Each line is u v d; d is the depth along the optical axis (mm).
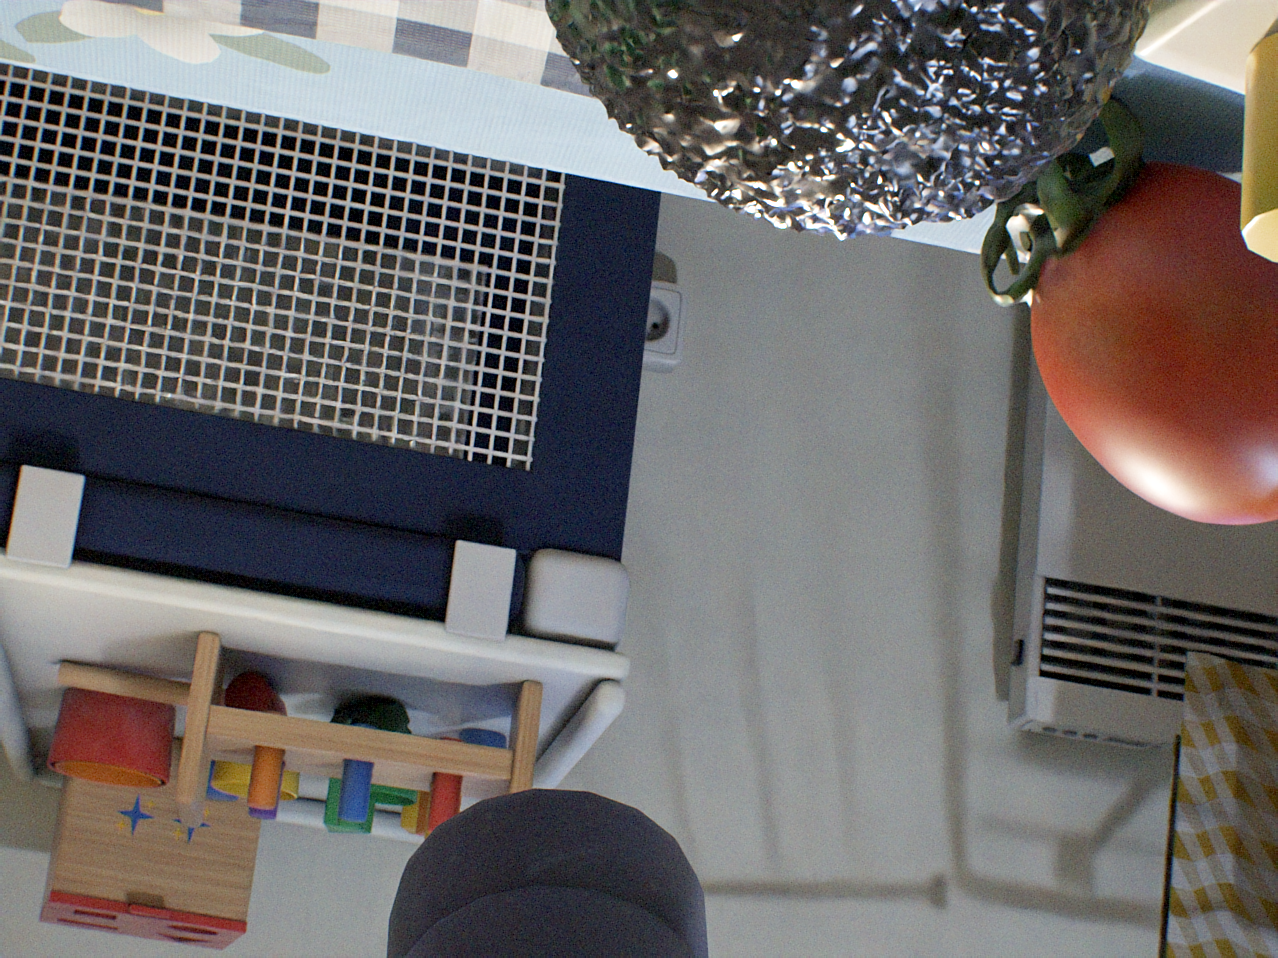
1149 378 448
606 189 1670
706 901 2232
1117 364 451
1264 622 2326
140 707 1802
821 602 2324
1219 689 2016
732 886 2240
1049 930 2284
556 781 1813
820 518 2345
